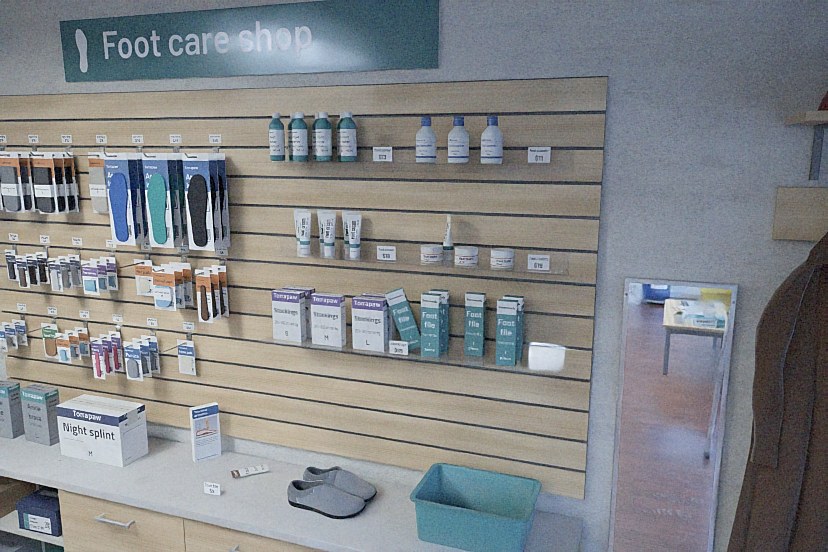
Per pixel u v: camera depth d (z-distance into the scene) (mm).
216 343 2474
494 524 1863
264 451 2513
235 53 2230
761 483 1826
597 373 2010
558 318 2001
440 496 2157
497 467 2162
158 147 2421
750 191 1776
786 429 1766
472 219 2039
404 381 2225
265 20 2169
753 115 1742
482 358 2111
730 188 1792
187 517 2140
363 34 2060
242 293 2392
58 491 2361
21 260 2589
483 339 2042
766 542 1828
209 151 2330
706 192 1814
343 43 2089
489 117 1844
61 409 2475
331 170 2177
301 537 1992
